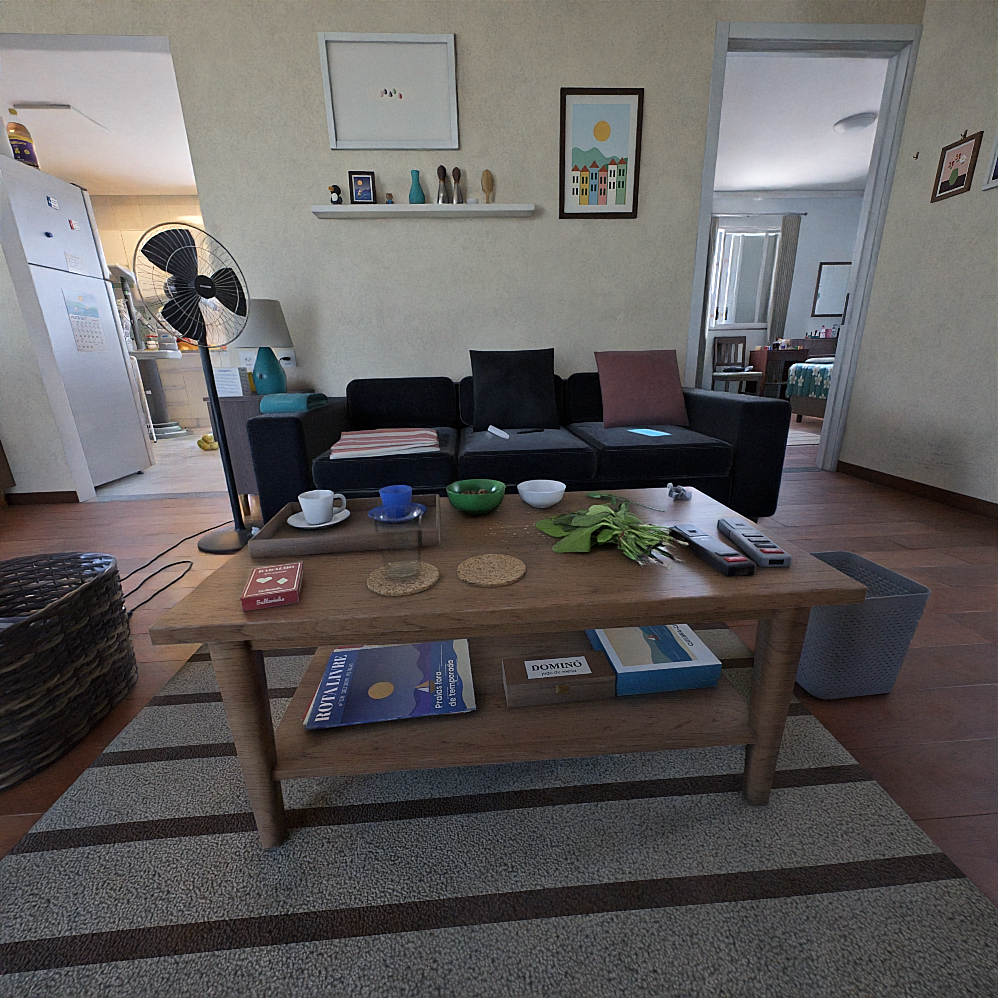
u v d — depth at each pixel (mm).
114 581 1038
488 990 555
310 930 618
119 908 649
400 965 580
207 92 2123
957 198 2109
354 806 788
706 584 624
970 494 2108
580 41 2163
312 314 2422
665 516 887
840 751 871
